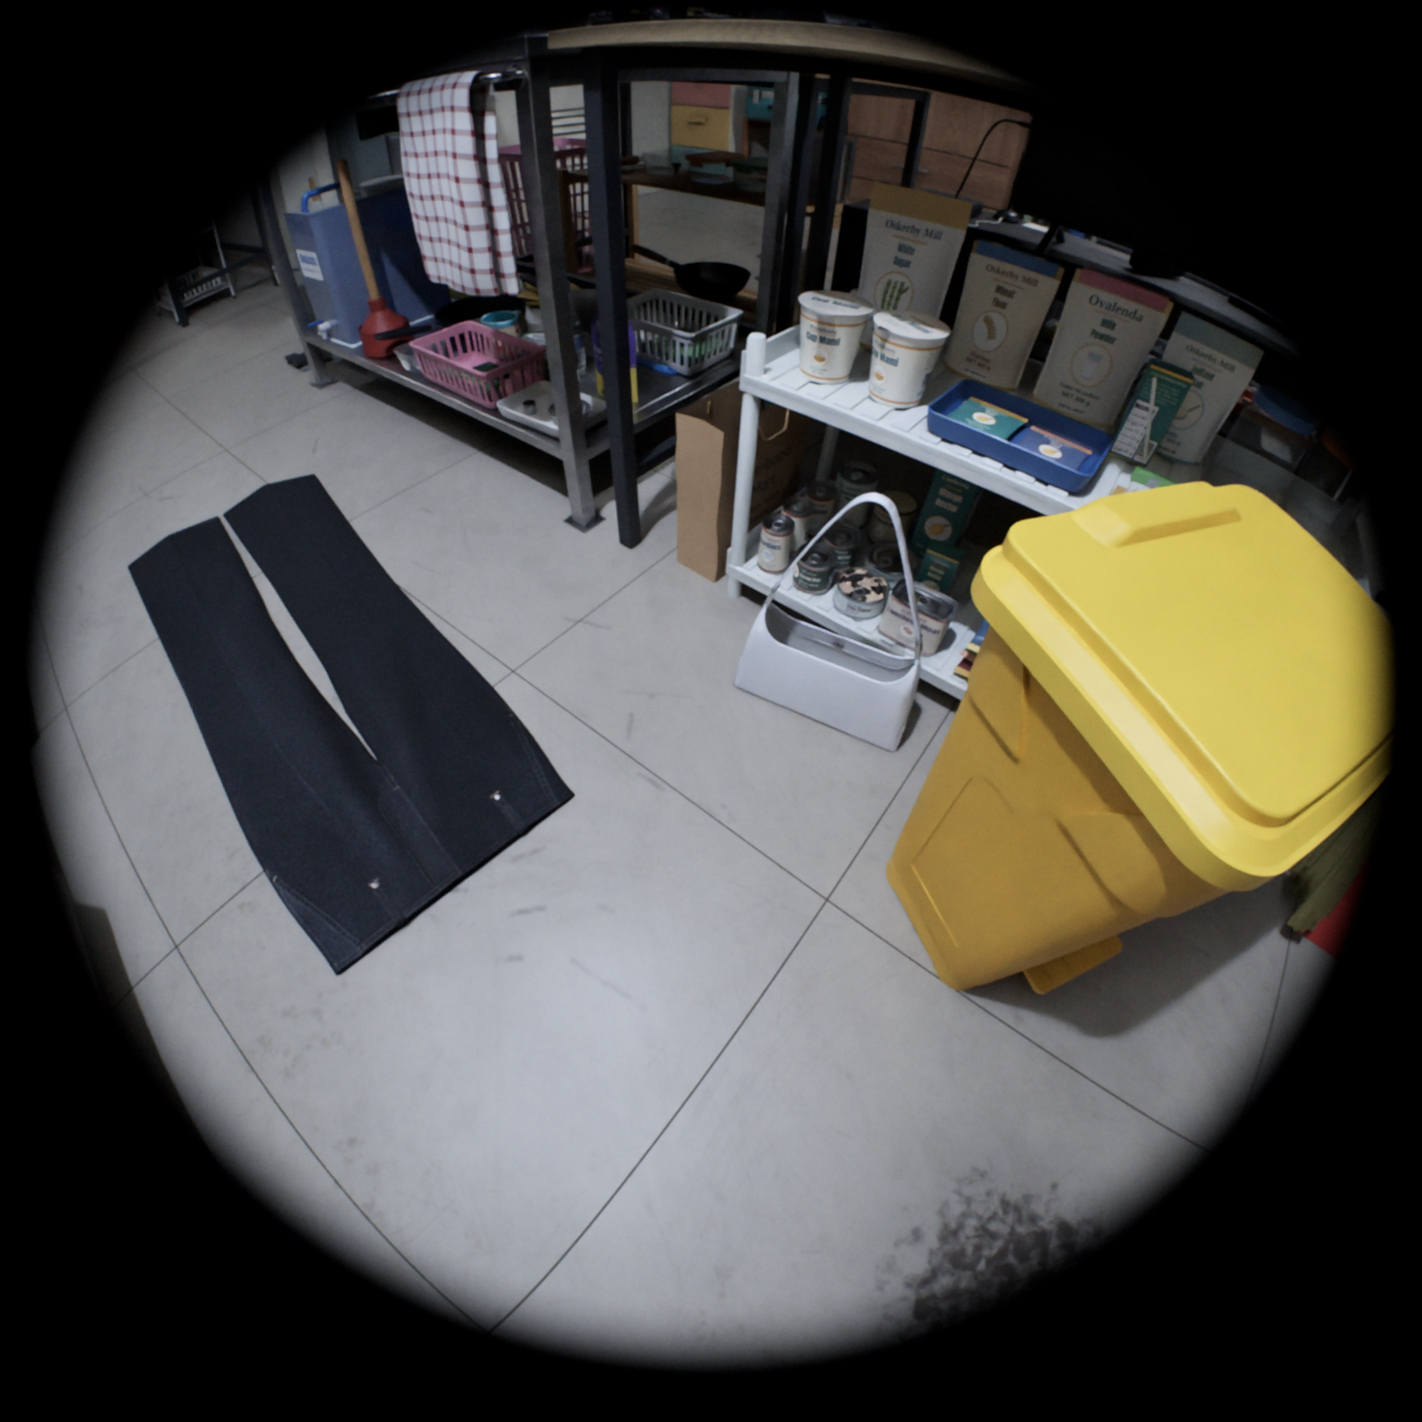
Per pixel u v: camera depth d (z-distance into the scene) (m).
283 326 1.953
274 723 0.862
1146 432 0.654
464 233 0.789
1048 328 1.239
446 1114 0.585
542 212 0.771
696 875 0.767
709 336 1.384
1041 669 0.383
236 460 1.366
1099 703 0.350
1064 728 0.389
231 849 0.754
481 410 1.192
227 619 0.996
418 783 0.815
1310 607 0.387
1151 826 0.331
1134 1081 0.615
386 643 0.957
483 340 1.350
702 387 1.280
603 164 0.677
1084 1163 0.563
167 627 0.988
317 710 0.889
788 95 0.981
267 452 1.386
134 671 0.939
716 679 0.973
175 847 0.748
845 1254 0.518
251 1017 0.626
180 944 0.668
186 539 1.140
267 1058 0.600
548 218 0.783
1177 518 0.421
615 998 0.672
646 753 0.880
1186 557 0.412
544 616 1.049
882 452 1.440
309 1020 0.632
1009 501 1.334
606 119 0.640
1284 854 0.285
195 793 0.802
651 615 1.060
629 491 1.074
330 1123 0.567
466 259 0.822
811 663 0.844
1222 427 0.998
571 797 0.827
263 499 1.216
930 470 1.399
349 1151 0.552
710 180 1.691
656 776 0.856
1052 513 0.640
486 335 1.284
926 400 0.757
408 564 1.125
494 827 0.783
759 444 0.983
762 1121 0.598
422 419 1.482
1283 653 0.354
